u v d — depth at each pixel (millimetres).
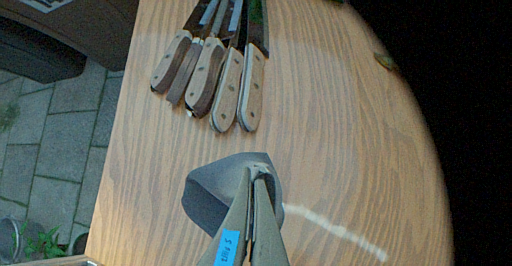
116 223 327
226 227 91
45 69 1102
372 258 102
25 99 1535
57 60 989
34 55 911
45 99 1394
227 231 90
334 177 128
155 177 279
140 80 261
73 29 637
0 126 1786
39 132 1467
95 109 1149
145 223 298
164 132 259
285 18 83
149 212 292
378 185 82
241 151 201
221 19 136
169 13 194
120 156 307
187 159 247
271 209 82
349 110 84
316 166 141
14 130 1655
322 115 116
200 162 237
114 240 333
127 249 321
